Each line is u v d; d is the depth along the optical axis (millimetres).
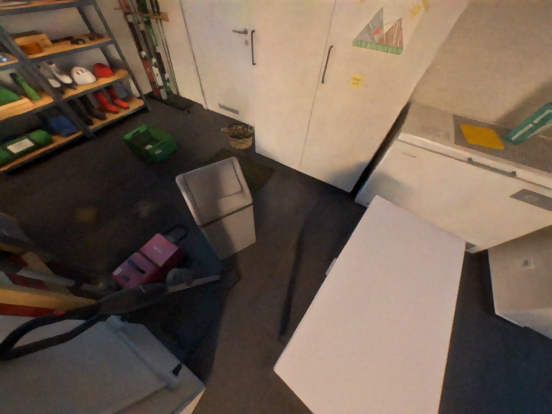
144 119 2737
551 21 1005
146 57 2706
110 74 2357
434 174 1298
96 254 1528
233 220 1158
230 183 1032
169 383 802
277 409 1039
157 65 2875
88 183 1977
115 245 1578
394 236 835
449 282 723
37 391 445
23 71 1991
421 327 632
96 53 2401
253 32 1329
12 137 2026
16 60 1688
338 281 713
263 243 1627
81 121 2234
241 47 1992
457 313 1347
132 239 1615
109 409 511
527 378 1146
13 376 439
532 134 1116
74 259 1499
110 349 767
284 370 557
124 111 2611
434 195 1401
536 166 1054
